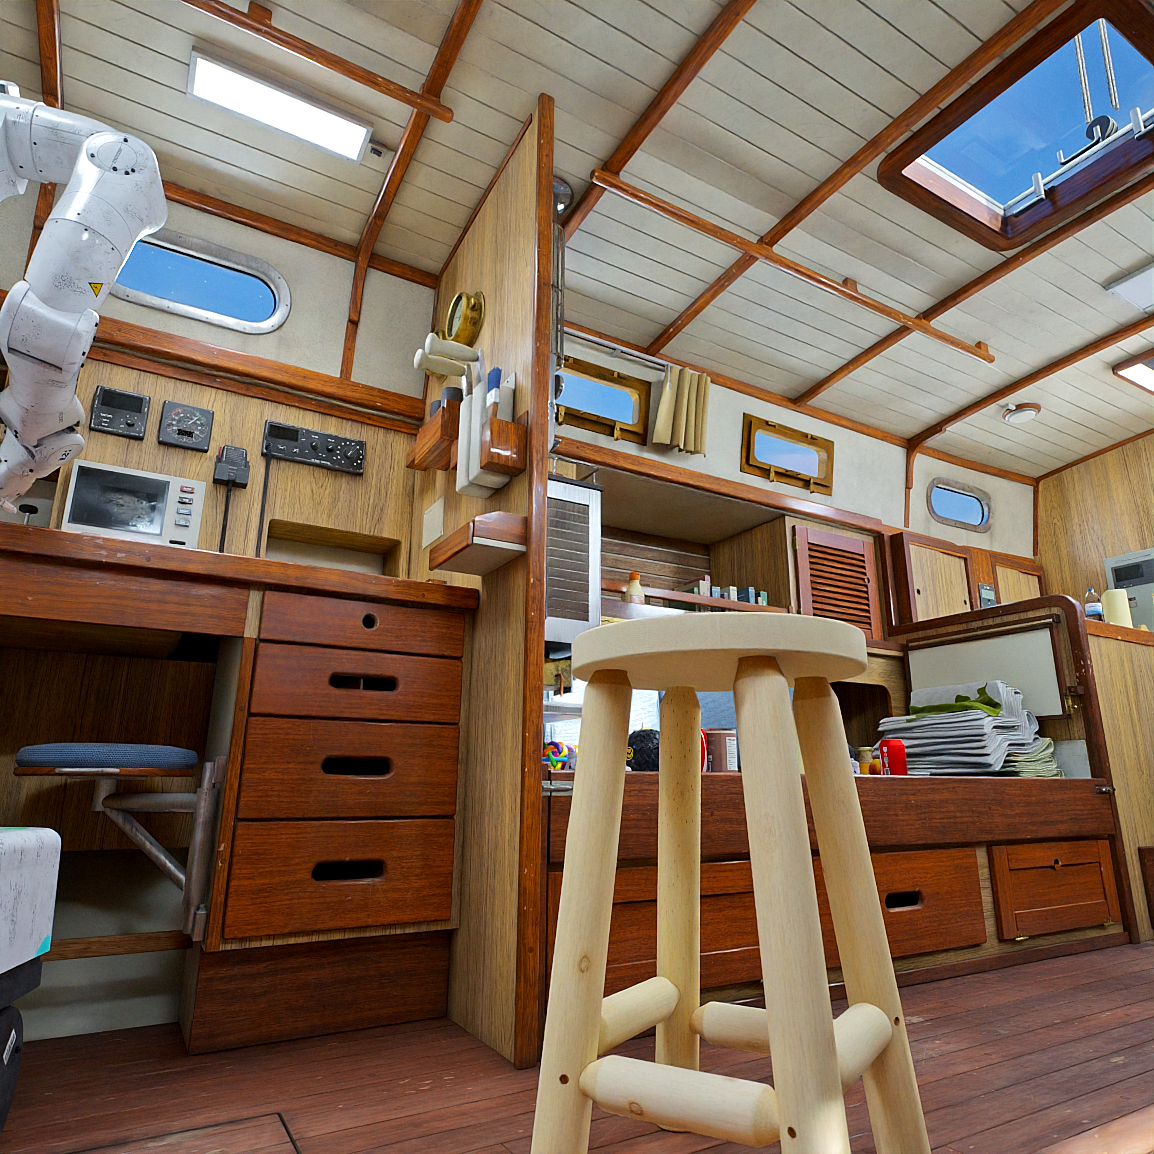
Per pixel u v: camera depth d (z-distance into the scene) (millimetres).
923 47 1622
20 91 1670
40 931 894
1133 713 2500
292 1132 985
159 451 1845
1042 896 2041
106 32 1562
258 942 1304
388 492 2123
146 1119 1021
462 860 1519
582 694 1994
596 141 1844
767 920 723
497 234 1859
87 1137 969
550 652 1713
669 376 2556
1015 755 2307
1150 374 2976
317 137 1792
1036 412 3083
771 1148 948
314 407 2059
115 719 1644
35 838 896
